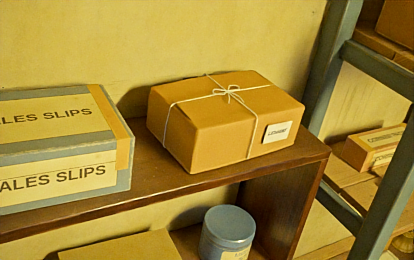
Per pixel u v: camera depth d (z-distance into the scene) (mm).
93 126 612
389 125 1312
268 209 1001
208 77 815
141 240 932
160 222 1012
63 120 612
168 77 815
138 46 751
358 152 1094
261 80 846
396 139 1144
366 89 1157
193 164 697
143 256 899
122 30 721
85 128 605
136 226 978
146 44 756
